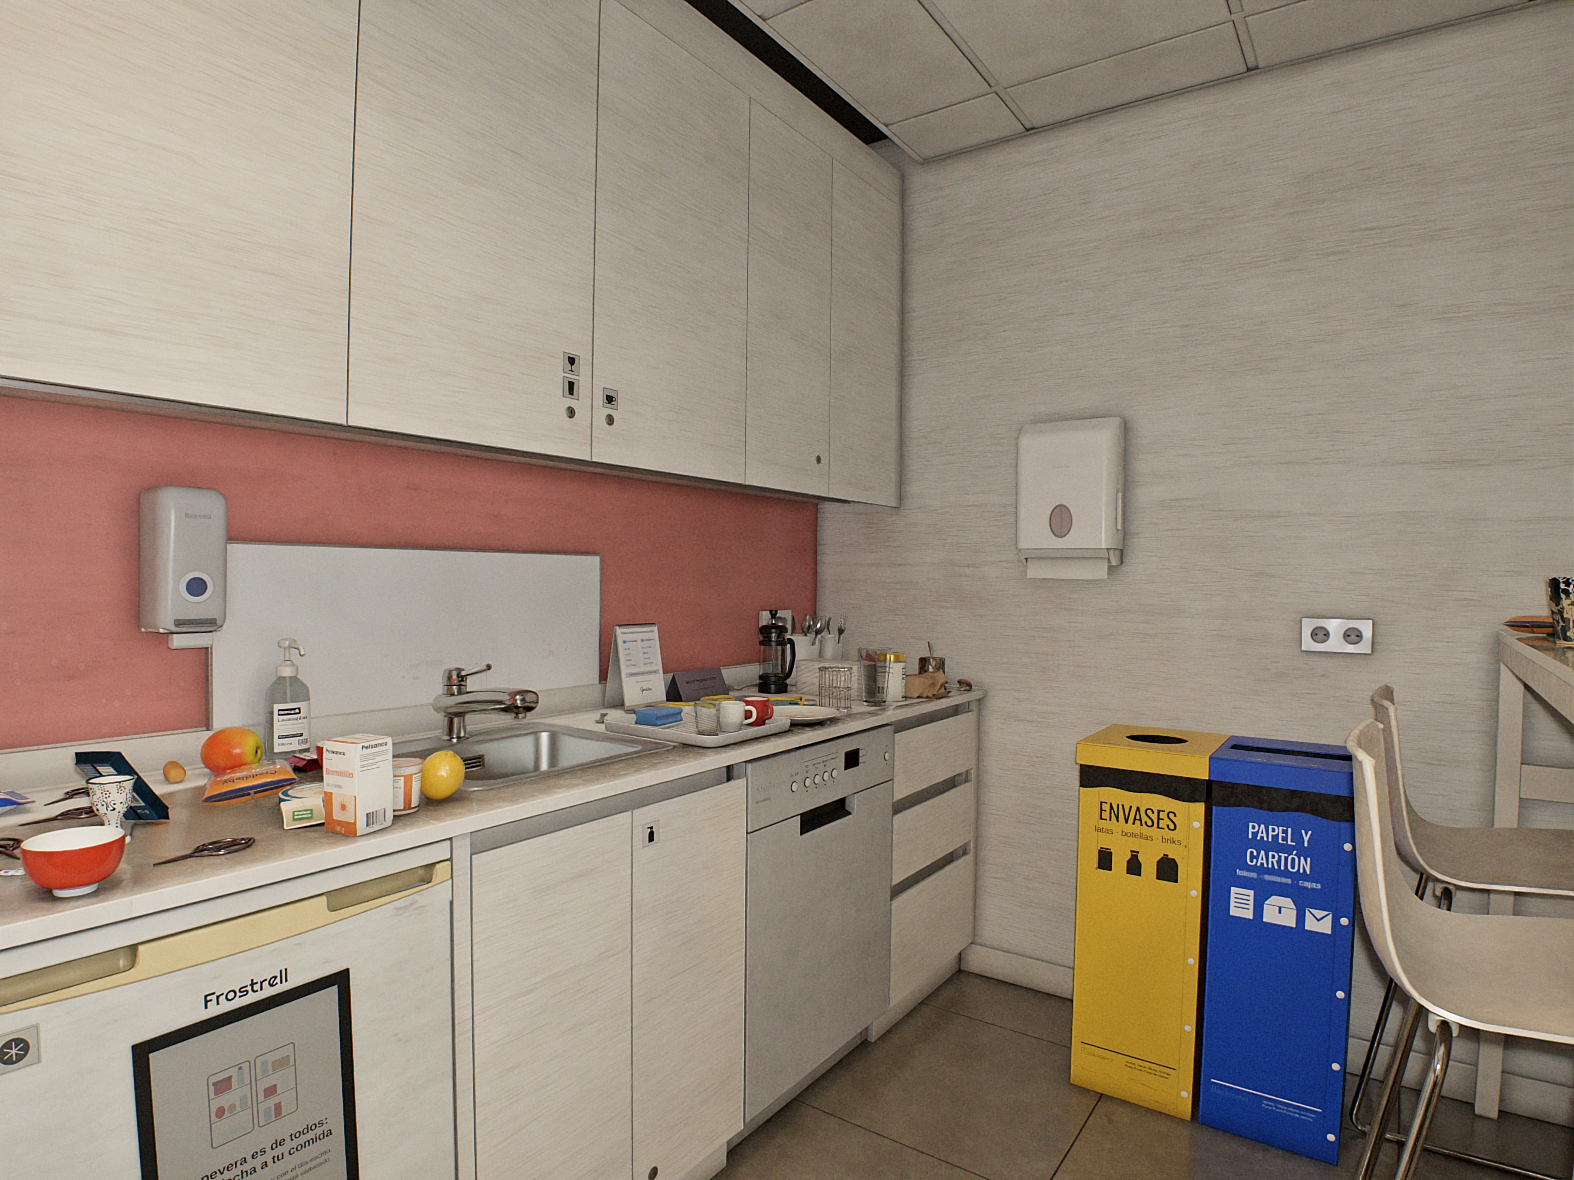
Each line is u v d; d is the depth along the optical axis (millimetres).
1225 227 2241
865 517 2882
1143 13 1966
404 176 1385
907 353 2788
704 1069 1621
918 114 2462
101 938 833
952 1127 1884
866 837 2098
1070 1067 2123
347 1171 1038
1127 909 1979
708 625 2534
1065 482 2369
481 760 1713
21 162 978
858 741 2056
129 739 1350
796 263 2294
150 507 1325
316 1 1256
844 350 2497
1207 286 2270
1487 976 1100
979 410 2648
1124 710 2405
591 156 1708
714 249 2021
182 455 1417
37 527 1255
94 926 822
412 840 1106
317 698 1597
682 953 1565
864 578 2886
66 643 1288
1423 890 1748
